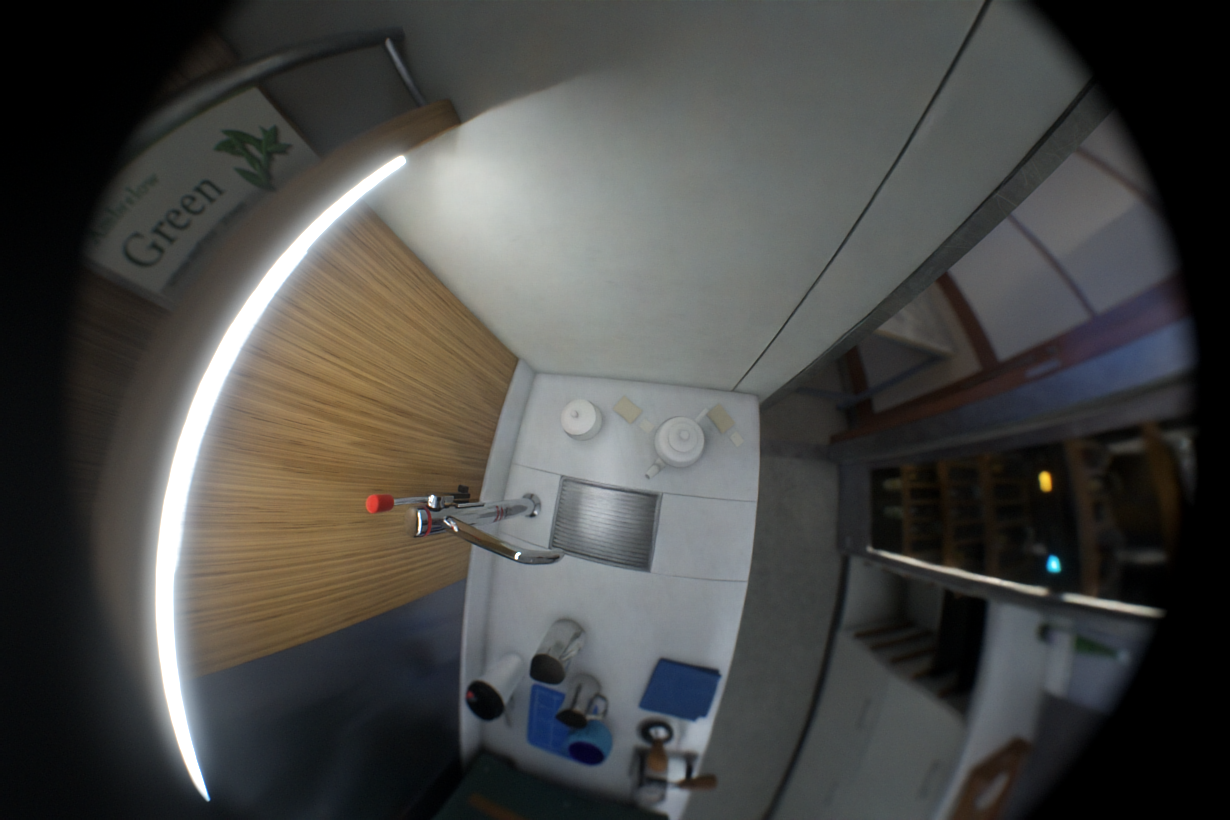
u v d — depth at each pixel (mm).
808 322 248
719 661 310
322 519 125
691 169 124
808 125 71
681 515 431
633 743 246
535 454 508
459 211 163
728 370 421
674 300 274
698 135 99
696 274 227
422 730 140
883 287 158
